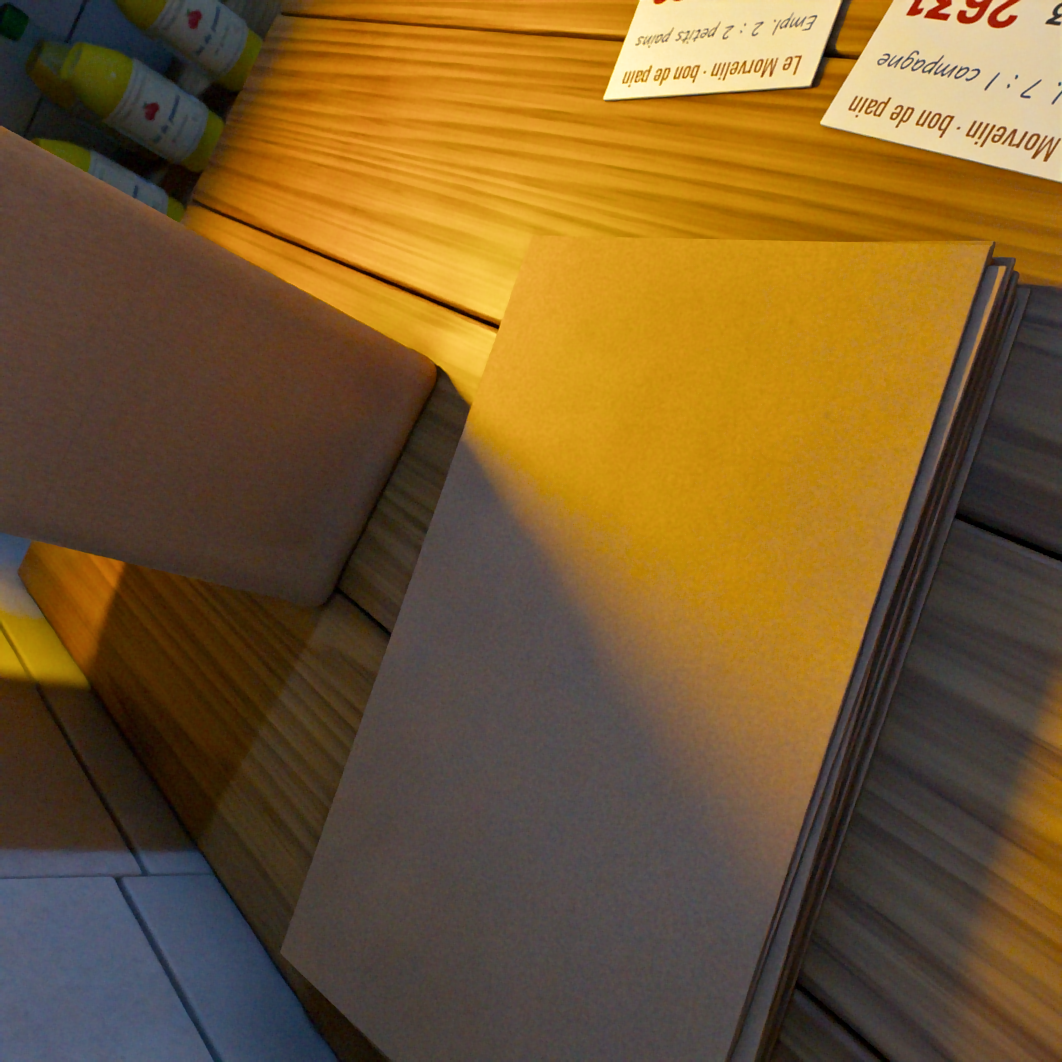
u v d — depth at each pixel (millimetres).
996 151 298
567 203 418
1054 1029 234
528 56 461
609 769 301
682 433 316
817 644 269
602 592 320
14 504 339
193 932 412
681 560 304
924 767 268
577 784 307
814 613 272
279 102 608
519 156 446
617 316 347
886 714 277
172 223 340
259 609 484
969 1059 244
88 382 340
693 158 379
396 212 497
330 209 537
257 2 1317
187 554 391
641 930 281
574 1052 284
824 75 349
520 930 307
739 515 295
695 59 388
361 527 445
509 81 465
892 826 270
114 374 345
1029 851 247
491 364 383
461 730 344
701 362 319
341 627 440
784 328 302
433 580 372
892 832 269
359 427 423
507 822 321
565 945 295
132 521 371
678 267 335
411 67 523
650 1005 273
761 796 268
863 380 281
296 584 433
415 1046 321
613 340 346
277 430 397
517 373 372
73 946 370
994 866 251
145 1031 347
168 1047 346
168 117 1208
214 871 462
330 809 376
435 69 508
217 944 413
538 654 331
